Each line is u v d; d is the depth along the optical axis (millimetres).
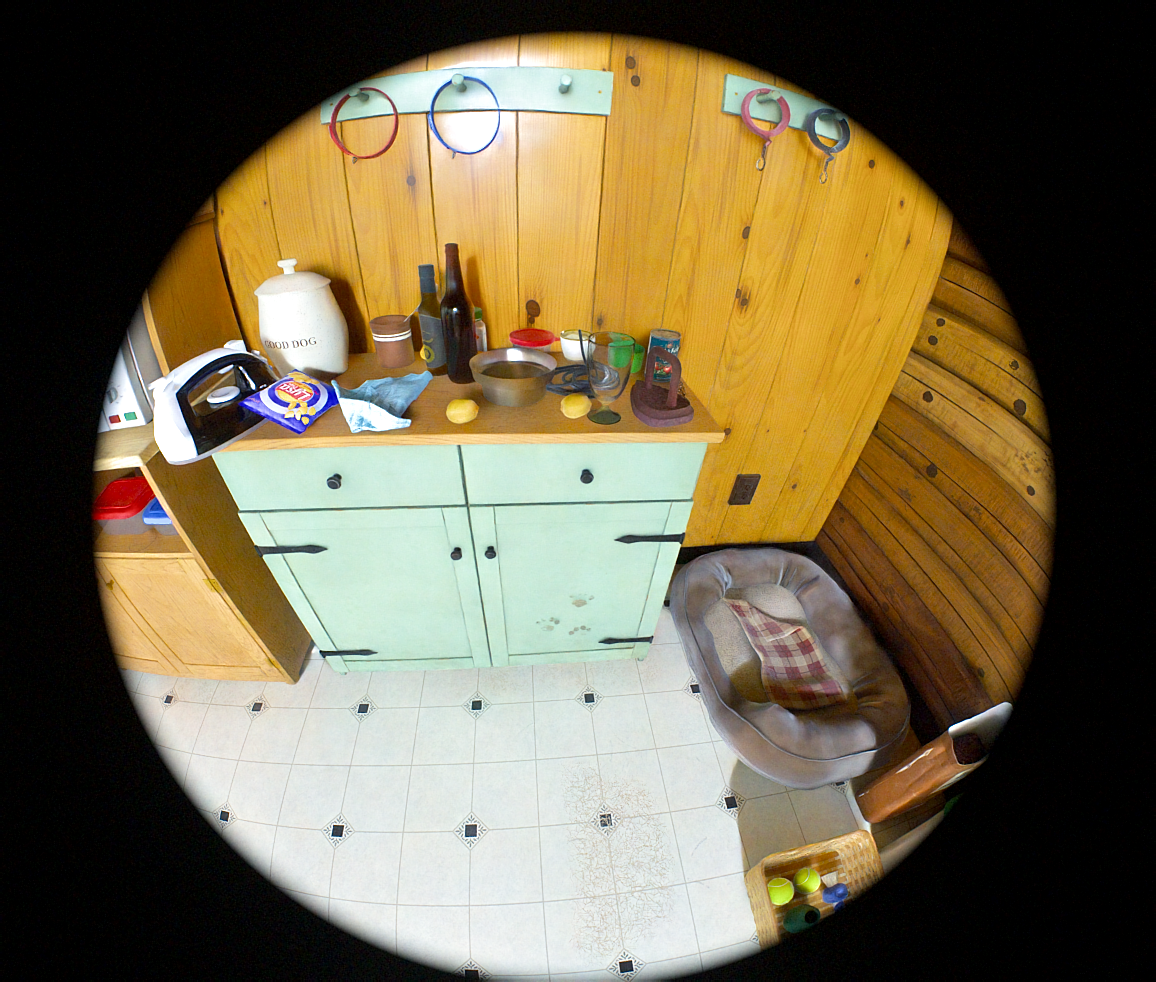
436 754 1082
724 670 1244
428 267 770
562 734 1147
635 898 846
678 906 831
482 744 1113
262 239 827
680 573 1469
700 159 828
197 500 805
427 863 878
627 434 751
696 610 1386
